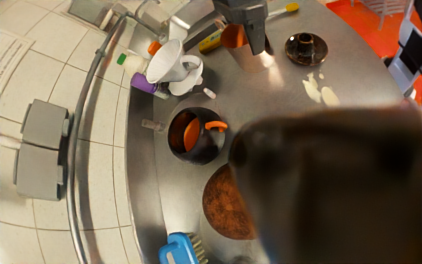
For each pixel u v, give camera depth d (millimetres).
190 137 310
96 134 274
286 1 253
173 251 230
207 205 217
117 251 199
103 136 290
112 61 367
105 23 307
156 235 286
